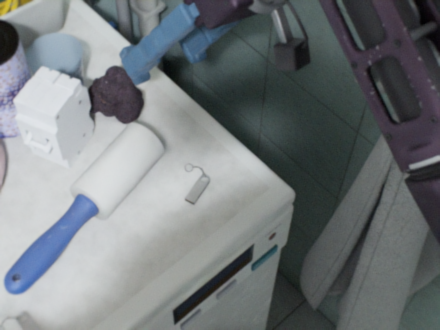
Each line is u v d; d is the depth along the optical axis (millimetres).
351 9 519
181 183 767
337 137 1111
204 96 1408
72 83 720
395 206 783
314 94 1092
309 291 1112
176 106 828
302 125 1174
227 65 1258
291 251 1513
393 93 520
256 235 762
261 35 1113
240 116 1334
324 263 1031
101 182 707
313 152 1197
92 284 697
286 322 1565
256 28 1113
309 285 1104
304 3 980
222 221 740
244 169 778
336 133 1106
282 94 1167
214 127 811
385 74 518
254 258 803
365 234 950
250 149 1382
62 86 718
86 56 872
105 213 713
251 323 1032
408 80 498
